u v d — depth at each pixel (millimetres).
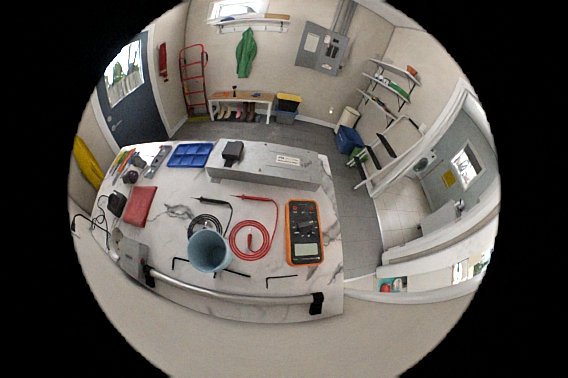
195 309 183
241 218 330
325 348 97
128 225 218
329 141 2136
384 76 1072
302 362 68
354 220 1429
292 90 1819
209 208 324
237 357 69
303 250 282
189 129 1750
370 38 670
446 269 448
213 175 365
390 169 1310
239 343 107
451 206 869
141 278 150
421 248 716
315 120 2322
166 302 150
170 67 811
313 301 229
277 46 1118
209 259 249
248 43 989
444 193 1590
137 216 239
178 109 1537
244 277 258
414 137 888
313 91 1806
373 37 626
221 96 1593
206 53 968
